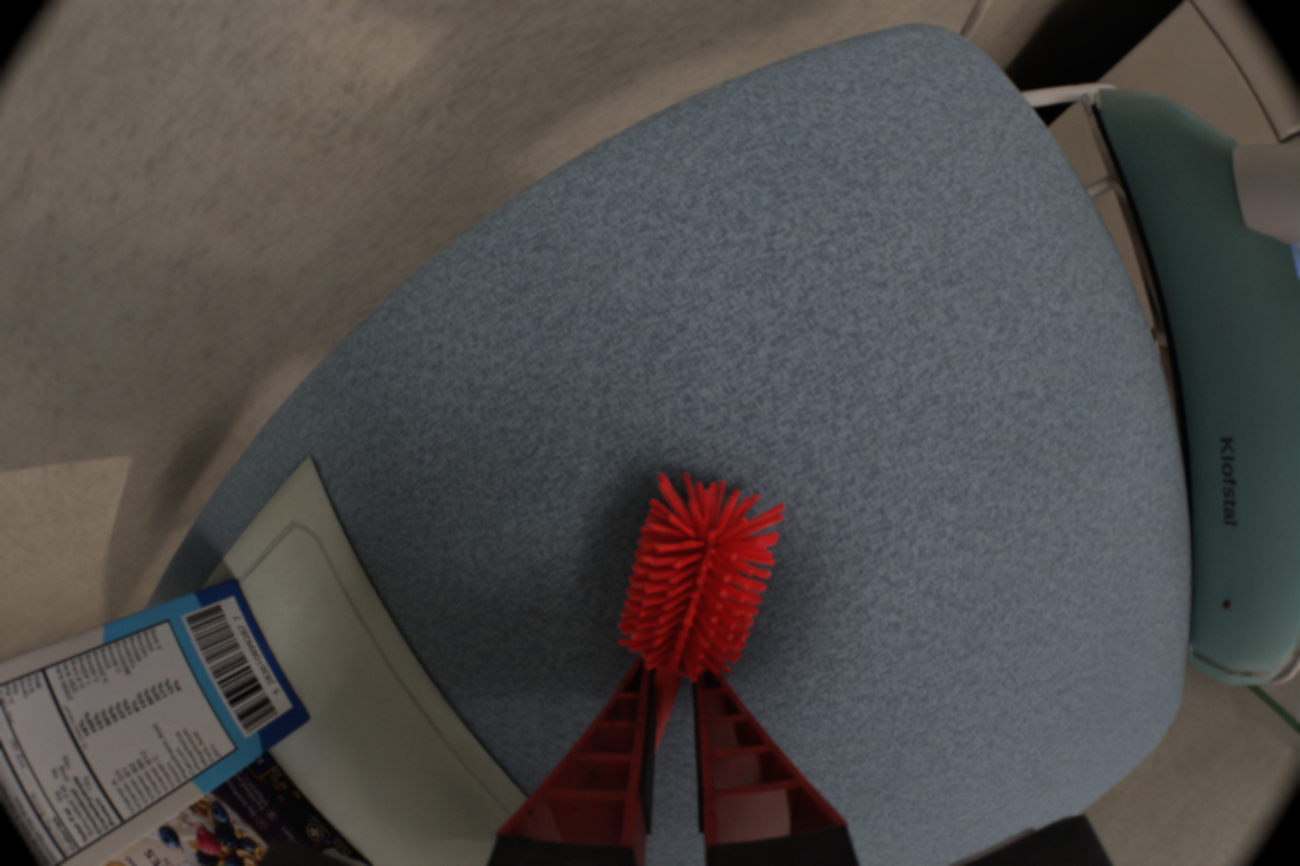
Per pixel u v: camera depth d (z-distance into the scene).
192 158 0.098
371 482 0.138
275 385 0.304
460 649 0.136
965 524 0.107
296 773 0.169
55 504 0.143
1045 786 0.102
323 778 0.163
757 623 0.119
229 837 0.104
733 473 0.118
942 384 0.107
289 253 0.197
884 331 0.109
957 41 0.093
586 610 0.127
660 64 0.217
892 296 0.107
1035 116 0.091
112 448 0.180
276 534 0.148
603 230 0.119
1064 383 0.098
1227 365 0.065
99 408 0.146
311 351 0.302
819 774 0.119
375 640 0.141
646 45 0.196
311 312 0.261
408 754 0.145
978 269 0.102
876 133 0.104
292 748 0.166
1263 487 0.051
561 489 0.126
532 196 0.122
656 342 0.119
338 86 0.125
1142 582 0.093
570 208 0.120
